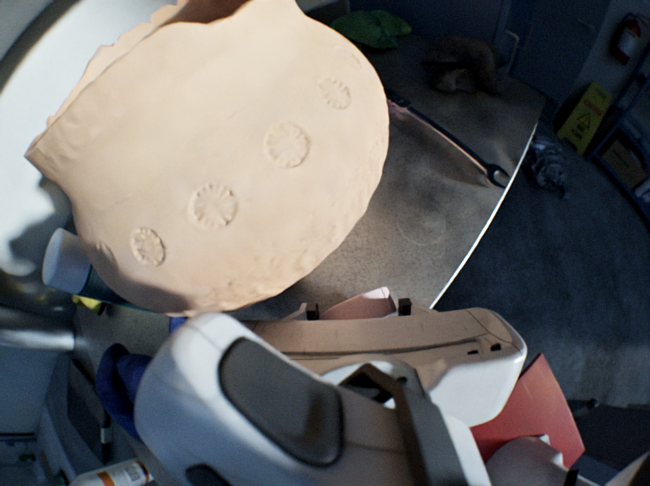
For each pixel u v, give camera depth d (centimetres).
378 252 27.2
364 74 11.7
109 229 8.6
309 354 13.0
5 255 19.9
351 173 11.4
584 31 43.1
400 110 33.4
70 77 18.3
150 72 5.3
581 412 62.4
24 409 26.2
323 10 45.0
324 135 9.9
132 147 6.8
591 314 81.1
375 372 6.6
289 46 8.6
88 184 7.1
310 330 15.2
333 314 19.5
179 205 8.5
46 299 34.3
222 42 6.3
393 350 12.5
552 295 92.7
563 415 23.6
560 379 75.8
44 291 33.2
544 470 14.3
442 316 14.8
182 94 6.6
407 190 29.1
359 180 12.0
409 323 14.7
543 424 24.5
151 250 9.1
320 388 5.1
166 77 5.8
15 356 24.8
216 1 11.9
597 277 86.2
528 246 104.5
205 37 5.7
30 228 25.0
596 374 67.3
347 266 27.3
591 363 71.3
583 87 87.2
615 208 93.5
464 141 30.3
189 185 8.3
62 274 13.2
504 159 28.2
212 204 8.9
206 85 7.0
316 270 27.7
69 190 7.4
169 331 26.0
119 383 21.1
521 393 28.5
